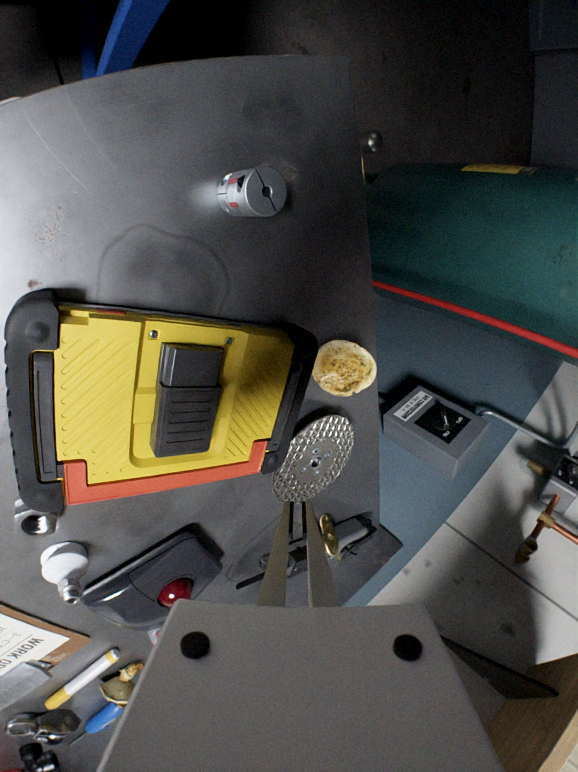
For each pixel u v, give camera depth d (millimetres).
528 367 972
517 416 833
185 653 51
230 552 376
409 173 870
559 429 770
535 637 445
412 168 883
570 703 224
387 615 65
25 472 159
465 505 681
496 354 1052
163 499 276
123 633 317
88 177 144
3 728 246
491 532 619
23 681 233
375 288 1133
